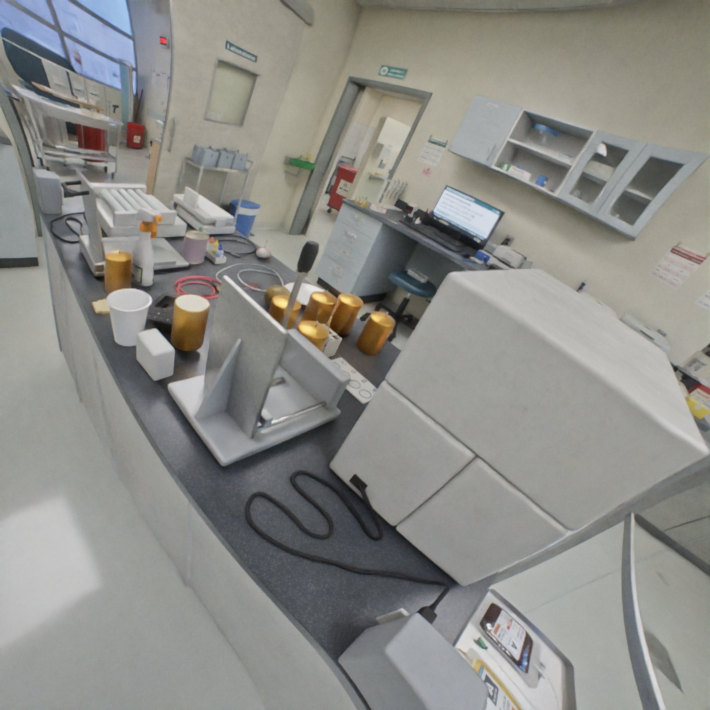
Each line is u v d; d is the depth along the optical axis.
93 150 4.121
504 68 2.218
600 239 2.193
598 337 0.400
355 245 2.837
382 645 0.285
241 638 0.702
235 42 2.331
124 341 0.663
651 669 0.373
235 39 2.317
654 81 1.774
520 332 0.339
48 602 0.848
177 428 0.566
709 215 1.754
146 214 0.747
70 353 1.143
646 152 1.678
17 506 0.995
